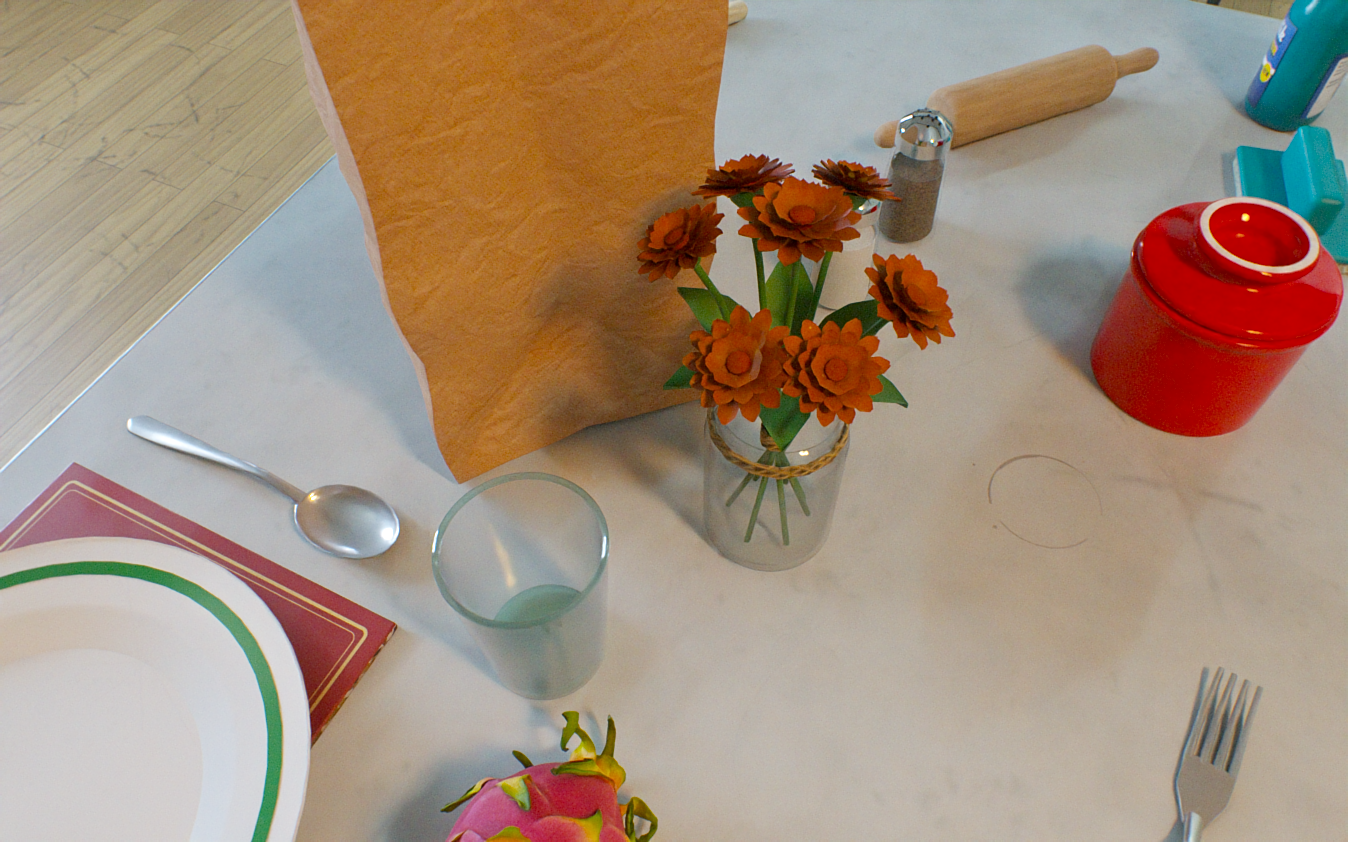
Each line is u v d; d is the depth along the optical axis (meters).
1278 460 0.527
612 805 0.377
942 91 0.667
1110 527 0.503
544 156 0.413
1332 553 0.492
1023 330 0.587
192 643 0.449
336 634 0.468
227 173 1.851
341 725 0.446
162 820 0.411
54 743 0.432
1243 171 0.651
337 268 0.628
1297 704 0.445
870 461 0.530
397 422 0.551
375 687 0.457
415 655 0.466
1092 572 0.487
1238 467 0.524
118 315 1.629
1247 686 0.442
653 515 0.511
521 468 0.531
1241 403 0.511
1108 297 0.602
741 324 0.351
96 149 1.903
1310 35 0.644
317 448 0.541
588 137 0.404
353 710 0.450
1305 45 0.649
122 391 0.568
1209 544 0.496
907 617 0.474
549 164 0.416
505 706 0.450
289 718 0.422
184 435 0.539
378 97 0.343
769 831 0.415
